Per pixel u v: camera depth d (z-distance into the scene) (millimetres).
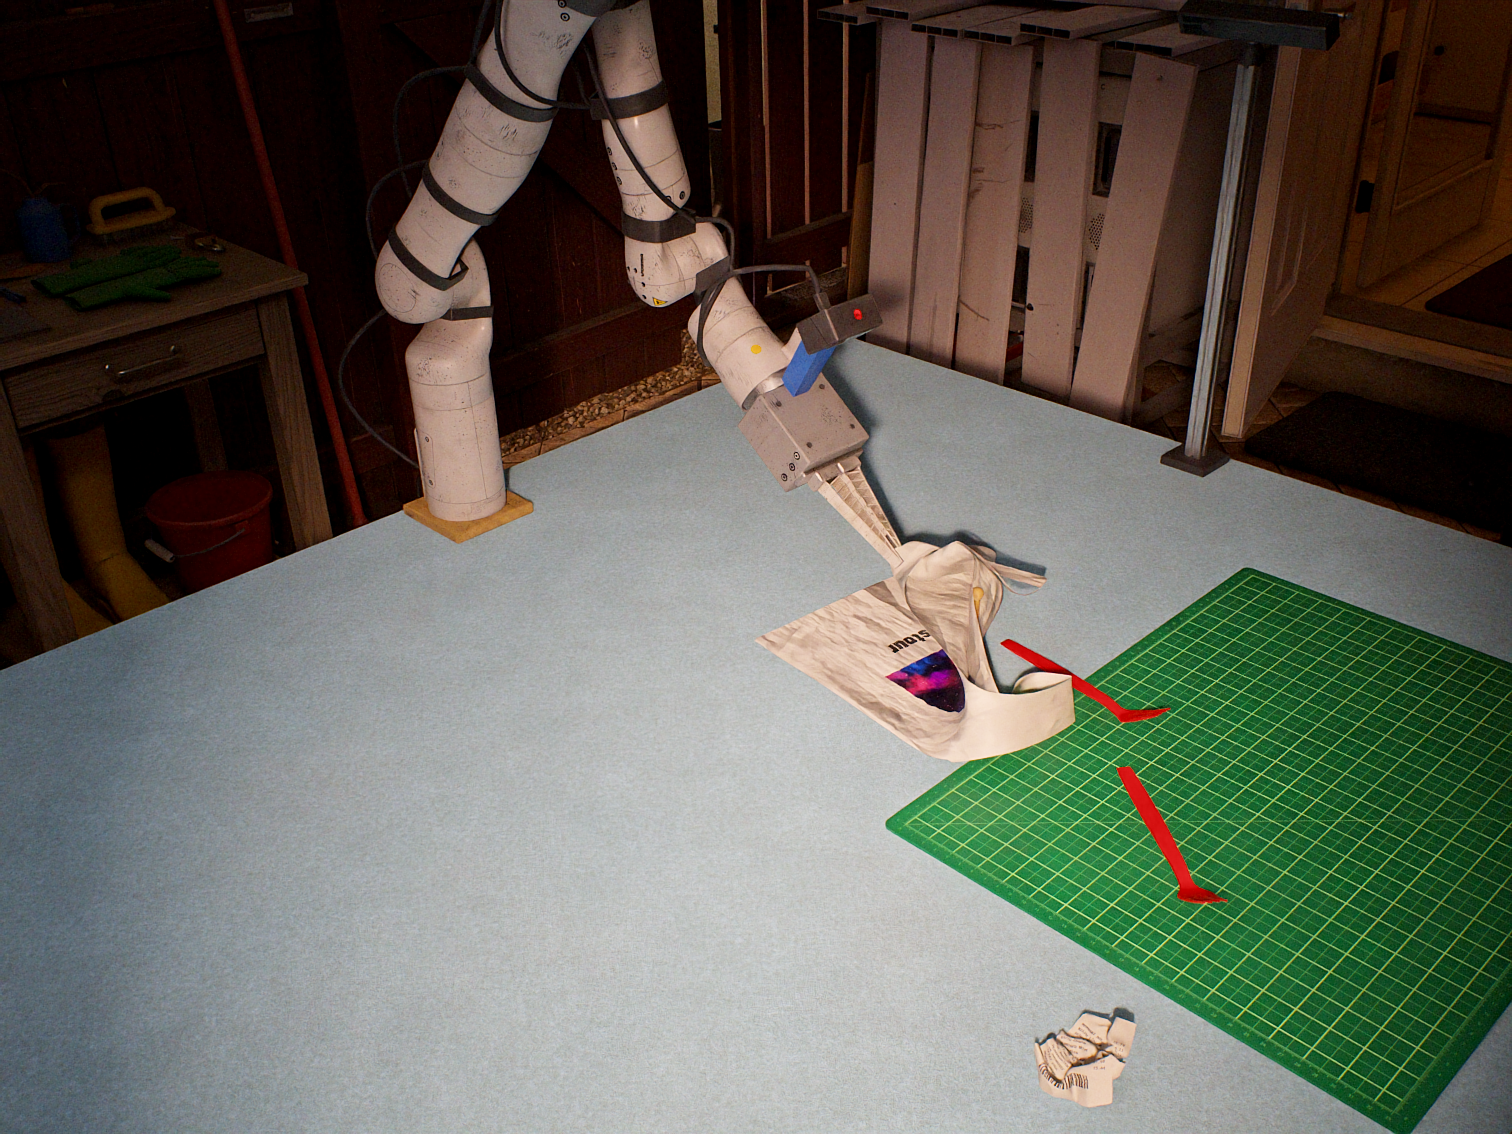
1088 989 1118
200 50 2871
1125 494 1800
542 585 1650
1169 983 1118
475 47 1405
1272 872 1219
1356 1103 1023
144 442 3050
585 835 1282
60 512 2975
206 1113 1044
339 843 1284
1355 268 4285
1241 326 3218
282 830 1301
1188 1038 1077
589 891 1222
